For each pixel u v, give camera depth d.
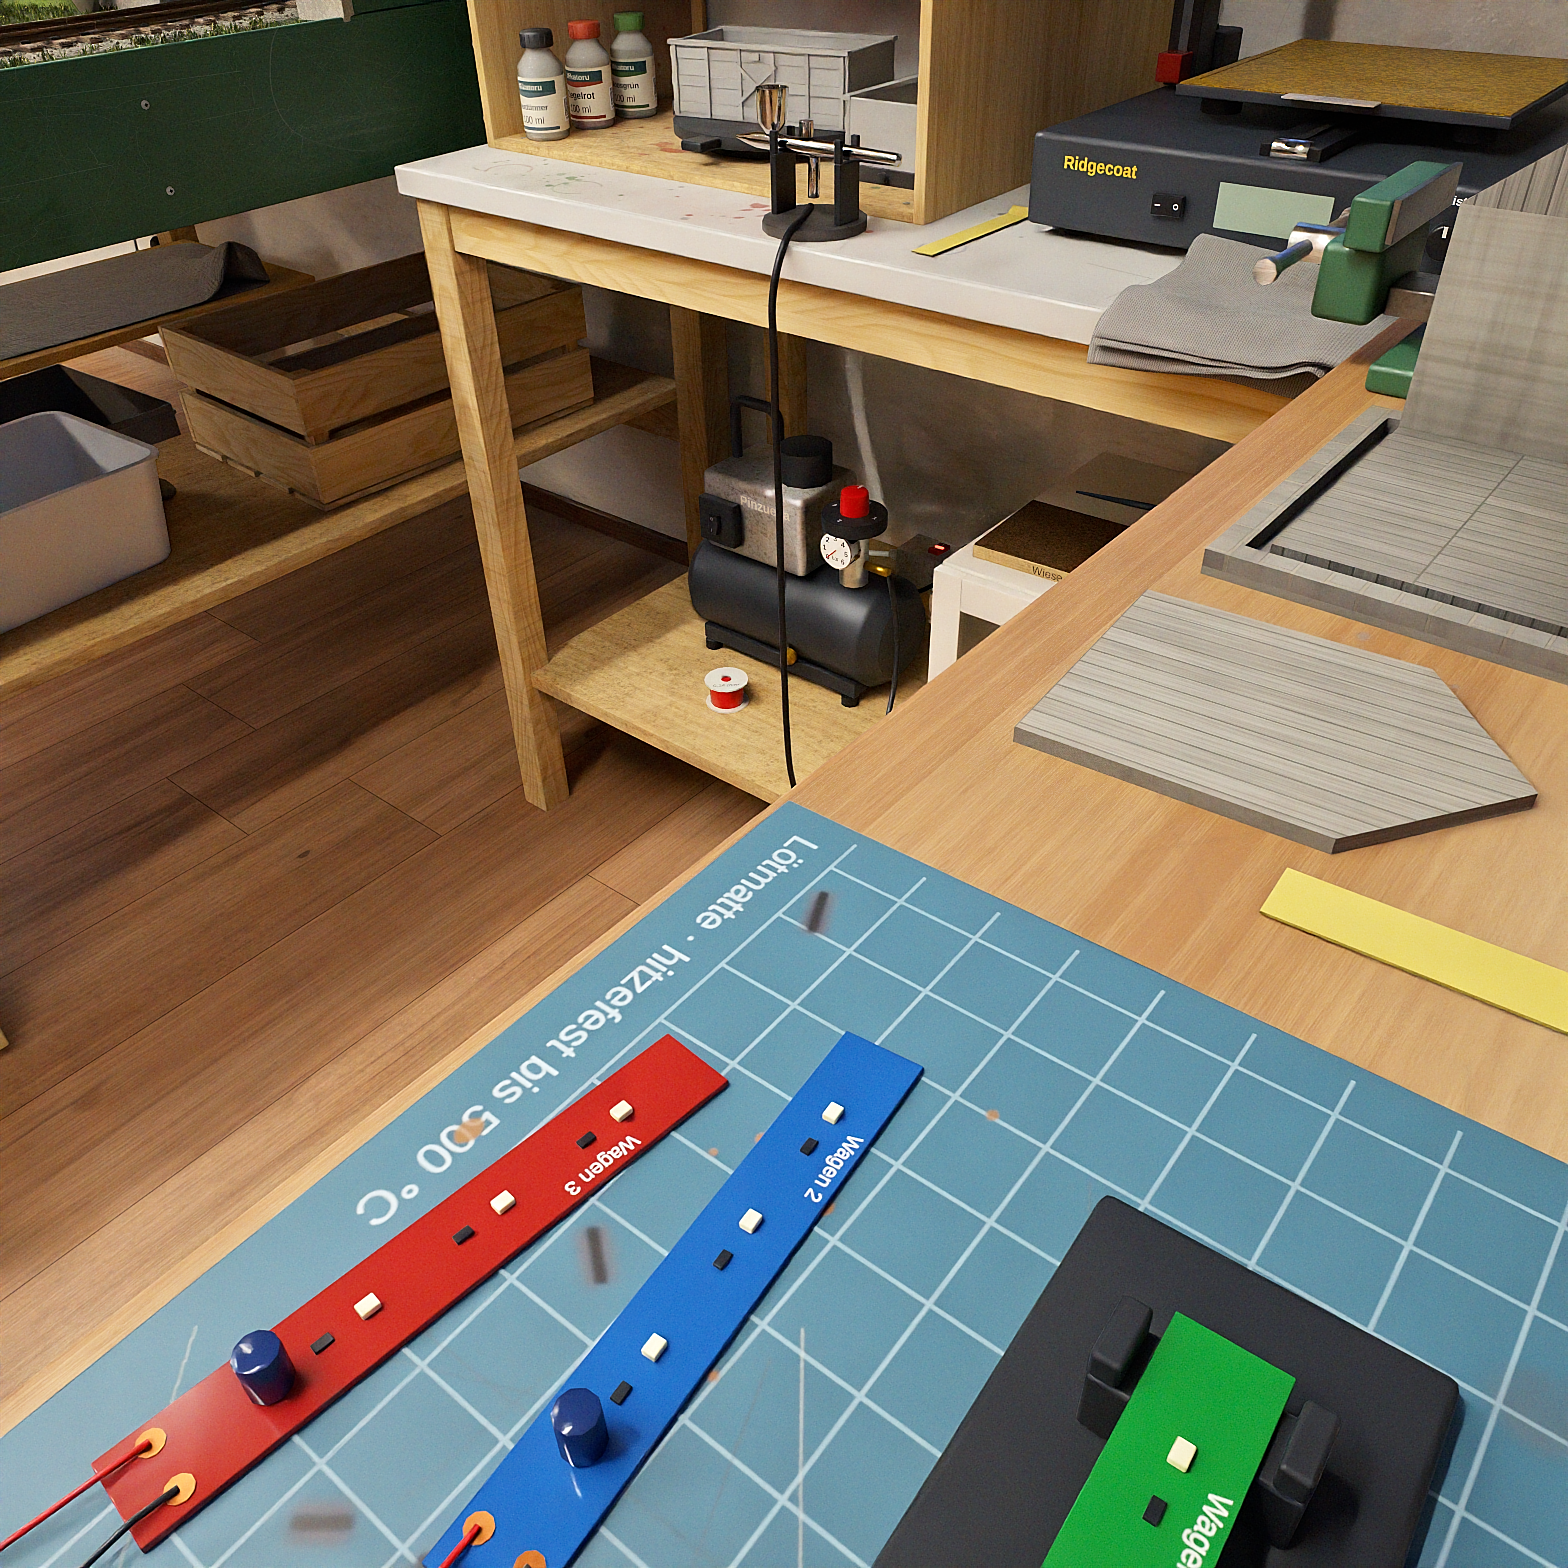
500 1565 0.188
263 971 1.412
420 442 1.570
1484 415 0.471
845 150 0.932
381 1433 0.205
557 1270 0.227
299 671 1.896
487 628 1.979
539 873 1.528
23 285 2.249
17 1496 0.199
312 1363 0.213
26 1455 0.204
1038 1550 0.182
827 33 1.154
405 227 2.173
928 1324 0.218
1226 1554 0.181
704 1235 0.230
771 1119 0.252
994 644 0.393
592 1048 0.267
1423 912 0.297
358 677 1.879
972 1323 0.217
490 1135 0.251
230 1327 0.220
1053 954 0.285
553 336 1.659
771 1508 0.195
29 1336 1.082
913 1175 0.241
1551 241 0.433
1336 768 0.332
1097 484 1.287
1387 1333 0.214
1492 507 0.436
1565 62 0.923
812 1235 0.231
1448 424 0.481
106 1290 1.114
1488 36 1.112
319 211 2.305
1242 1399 0.182
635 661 1.519
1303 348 0.734
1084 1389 0.190
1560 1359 0.210
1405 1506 0.185
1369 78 0.895
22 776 1.709
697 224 1.003
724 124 1.150
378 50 1.188
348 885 1.520
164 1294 0.229
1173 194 0.873
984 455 1.654
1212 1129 0.247
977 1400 0.200
